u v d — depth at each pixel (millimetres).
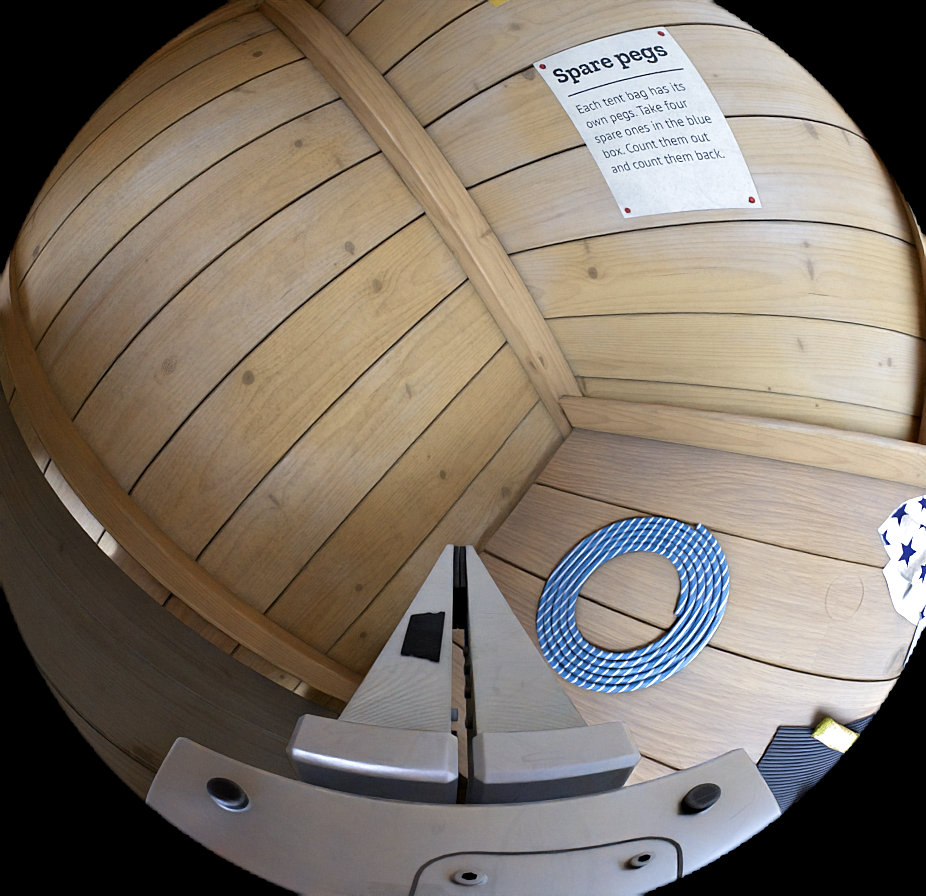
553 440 912
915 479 274
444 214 634
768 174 309
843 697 198
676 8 168
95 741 67
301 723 51
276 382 557
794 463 480
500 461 828
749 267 432
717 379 611
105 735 93
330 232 570
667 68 279
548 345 803
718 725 304
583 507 665
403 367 678
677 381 680
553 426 907
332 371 607
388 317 650
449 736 53
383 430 670
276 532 578
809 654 288
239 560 544
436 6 333
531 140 500
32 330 276
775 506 461
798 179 279
